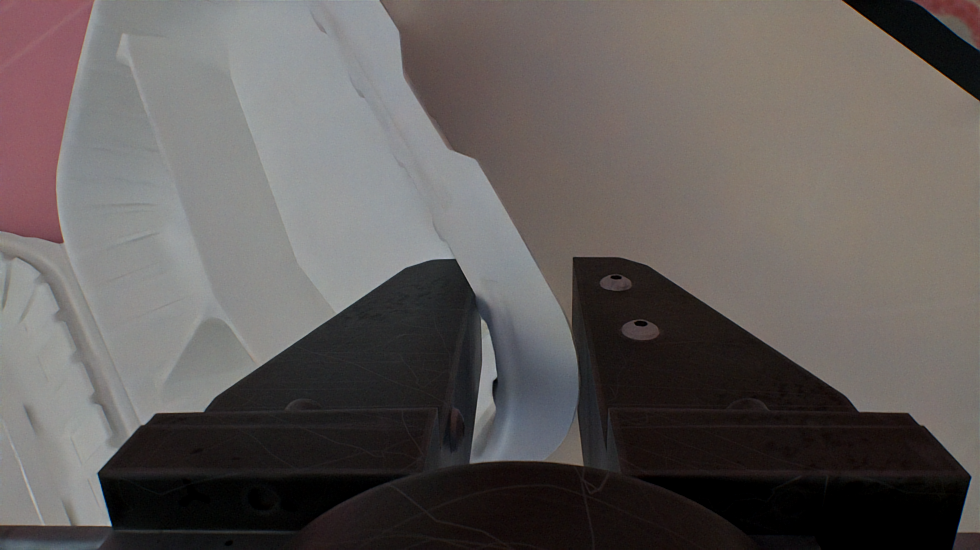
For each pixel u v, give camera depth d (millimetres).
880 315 241
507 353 134
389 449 76
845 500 71
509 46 281
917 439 75
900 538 73
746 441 76
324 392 101
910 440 75
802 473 71
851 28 260
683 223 257
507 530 50
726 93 263
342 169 208
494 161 273
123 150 267
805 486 71
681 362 107
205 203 228
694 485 71
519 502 53
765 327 246
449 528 51
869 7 790
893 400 235
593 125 269
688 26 270
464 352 119
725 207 256
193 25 233
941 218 243
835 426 78
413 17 290
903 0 744
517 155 272
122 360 270
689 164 261
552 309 128
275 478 73
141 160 275
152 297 281
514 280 132
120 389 274
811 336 243
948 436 231
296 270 234
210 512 75
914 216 245
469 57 283
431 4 290
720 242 254
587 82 273
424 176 140
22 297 289
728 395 98
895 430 77
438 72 284
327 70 204
